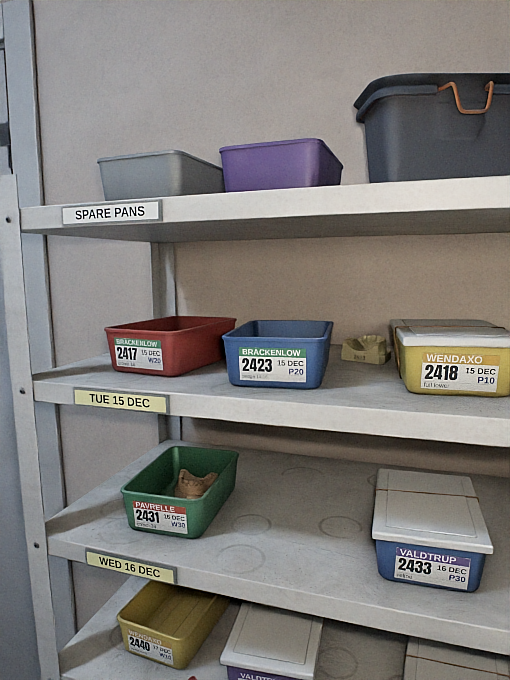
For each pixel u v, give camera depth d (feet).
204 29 2.960
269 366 1.868
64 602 3.982
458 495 2.054
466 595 1.752
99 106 3.272
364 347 2.464
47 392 2.061
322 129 2.817
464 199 1.434
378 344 2.319
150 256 3.158
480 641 1.604
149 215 1.768
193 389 1.901
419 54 2.593
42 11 3.314
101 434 3.658
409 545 1.777
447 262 2.699
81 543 2.131
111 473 3.680
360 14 2.660
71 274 3.540
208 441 3.362
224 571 1.925
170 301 3.278
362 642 2.475
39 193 3.482
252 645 2.185
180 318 2.700
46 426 3.767
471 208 1.433
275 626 2.302
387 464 2.938
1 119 3.554
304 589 1.808
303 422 1.701
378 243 2.806
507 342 1.653
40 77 3.393
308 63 2.789
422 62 2.594
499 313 2.648
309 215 1.594
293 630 2.274
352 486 2.654
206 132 3.050
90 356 3.588
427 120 1.903
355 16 2.670
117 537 2.178
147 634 2.328
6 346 3.846
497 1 2.437
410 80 1.840
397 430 1.597
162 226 1.925
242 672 2.112
